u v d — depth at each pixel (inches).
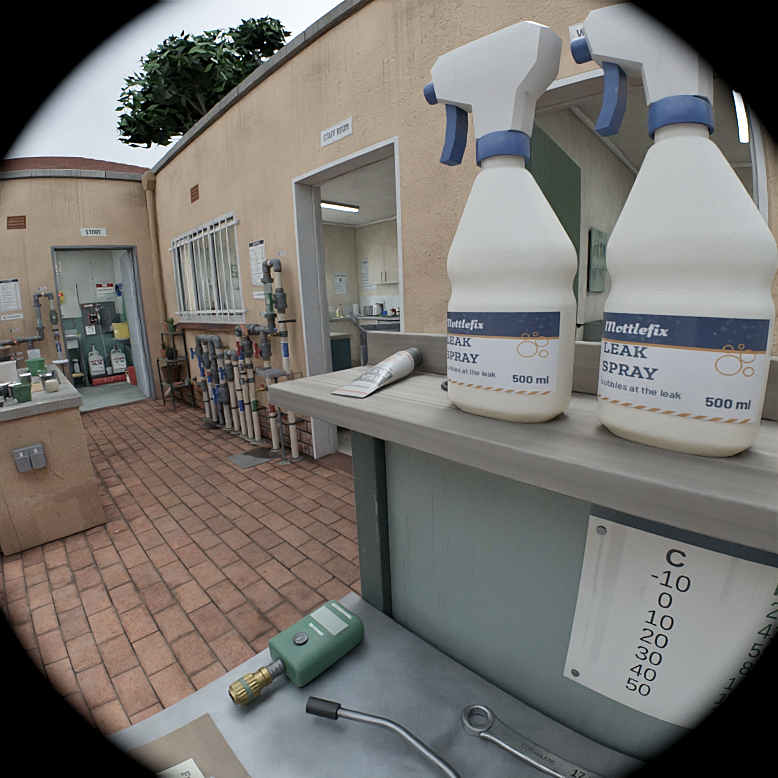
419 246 79.44
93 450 133.49
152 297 198.33
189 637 55.41
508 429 9.06
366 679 14.98
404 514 17.12
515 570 13.62
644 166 7.07
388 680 14.91
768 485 5.70
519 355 8.93
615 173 138.88
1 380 91.38
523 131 8.62
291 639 15.60
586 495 7.17
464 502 14.65
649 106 6.89
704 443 6.82
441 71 9.24
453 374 10.38
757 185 43.17
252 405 135.41
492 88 8.51
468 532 14.79
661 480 6.26
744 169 133.07
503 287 8.91
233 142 121.97
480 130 8.99
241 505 95.50
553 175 78.72
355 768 11.43
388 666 15.58
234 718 13.13
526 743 11.72
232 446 135.43
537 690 13.84
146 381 209.62
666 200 6.63
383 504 17.67
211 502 97.13
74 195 163.89
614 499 6.81
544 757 11.13
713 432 6.69
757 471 6.22
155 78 296.00
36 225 154.42
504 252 8.65
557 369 8.85
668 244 6.65
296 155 100.83
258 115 109.67
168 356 179.54
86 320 261.06
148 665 49.70
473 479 14.15
